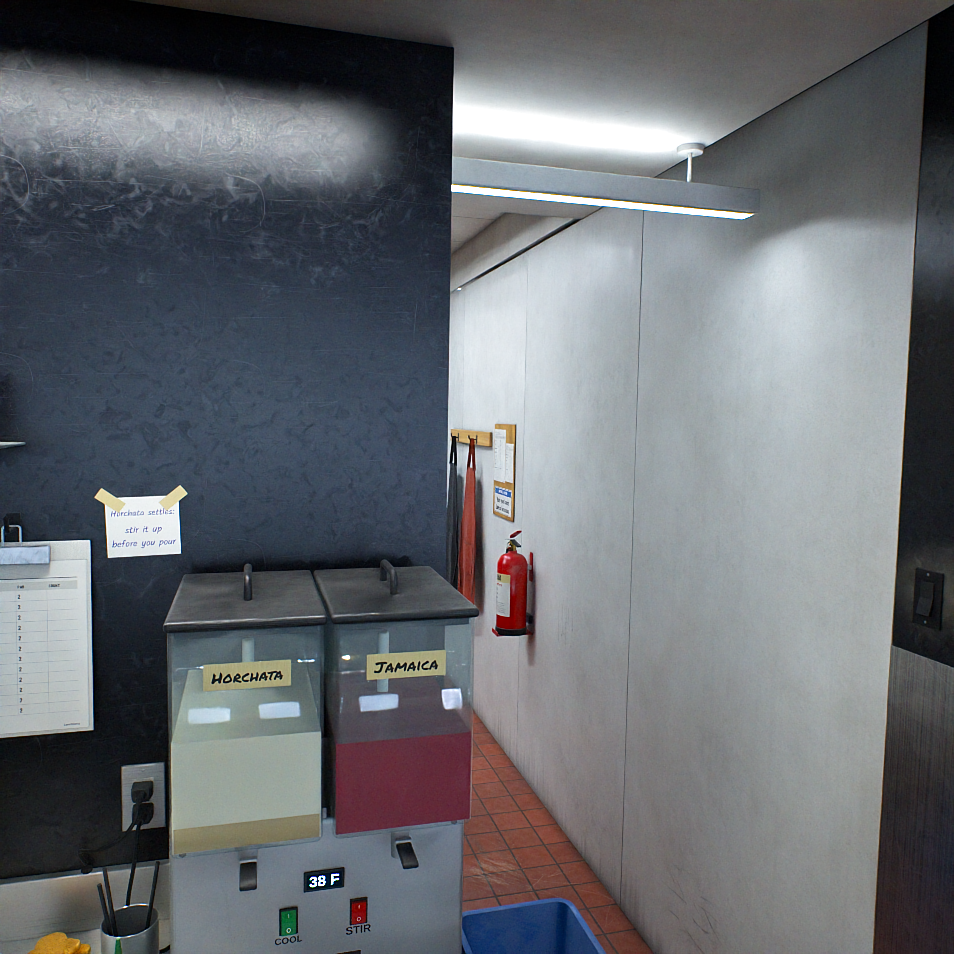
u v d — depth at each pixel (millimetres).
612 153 2019
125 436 1355
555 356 3610
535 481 3868
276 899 1162
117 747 1390
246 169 1374
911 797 1666
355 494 1467
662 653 2677
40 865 1372
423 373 1483
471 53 1474
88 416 1338
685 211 1977
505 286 4316
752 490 2194
